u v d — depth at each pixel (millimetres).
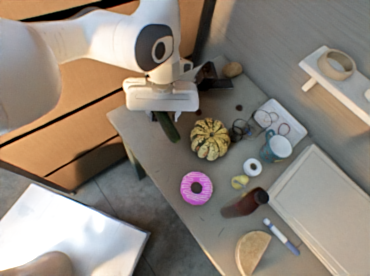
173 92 523
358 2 507
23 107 188
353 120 660
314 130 794
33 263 533
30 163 817
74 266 651
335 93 533
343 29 556
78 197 1349
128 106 544
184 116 762
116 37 341
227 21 842
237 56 902
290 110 833
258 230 604
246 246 572
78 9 496
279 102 856
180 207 616
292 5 621
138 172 1271
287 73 755
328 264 598
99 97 785
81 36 352
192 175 631
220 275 1289
